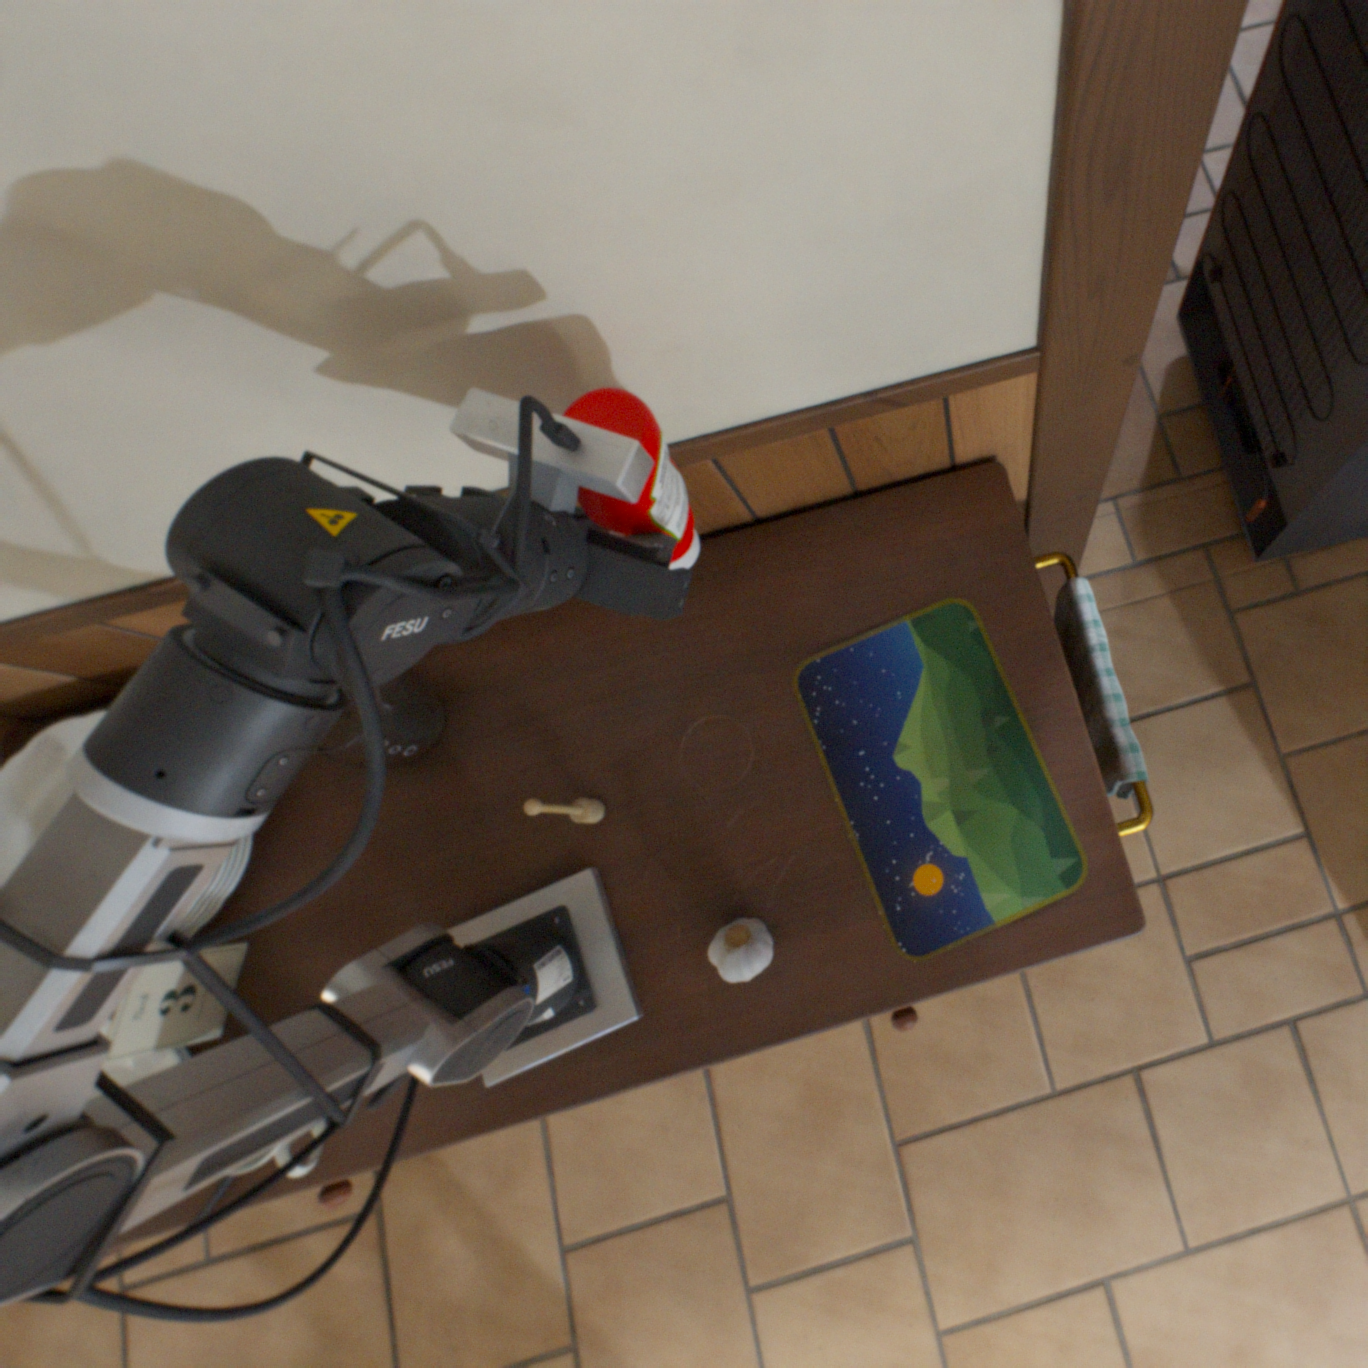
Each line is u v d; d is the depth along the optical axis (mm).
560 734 781
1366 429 1131
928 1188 1426
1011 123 468
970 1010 1489
